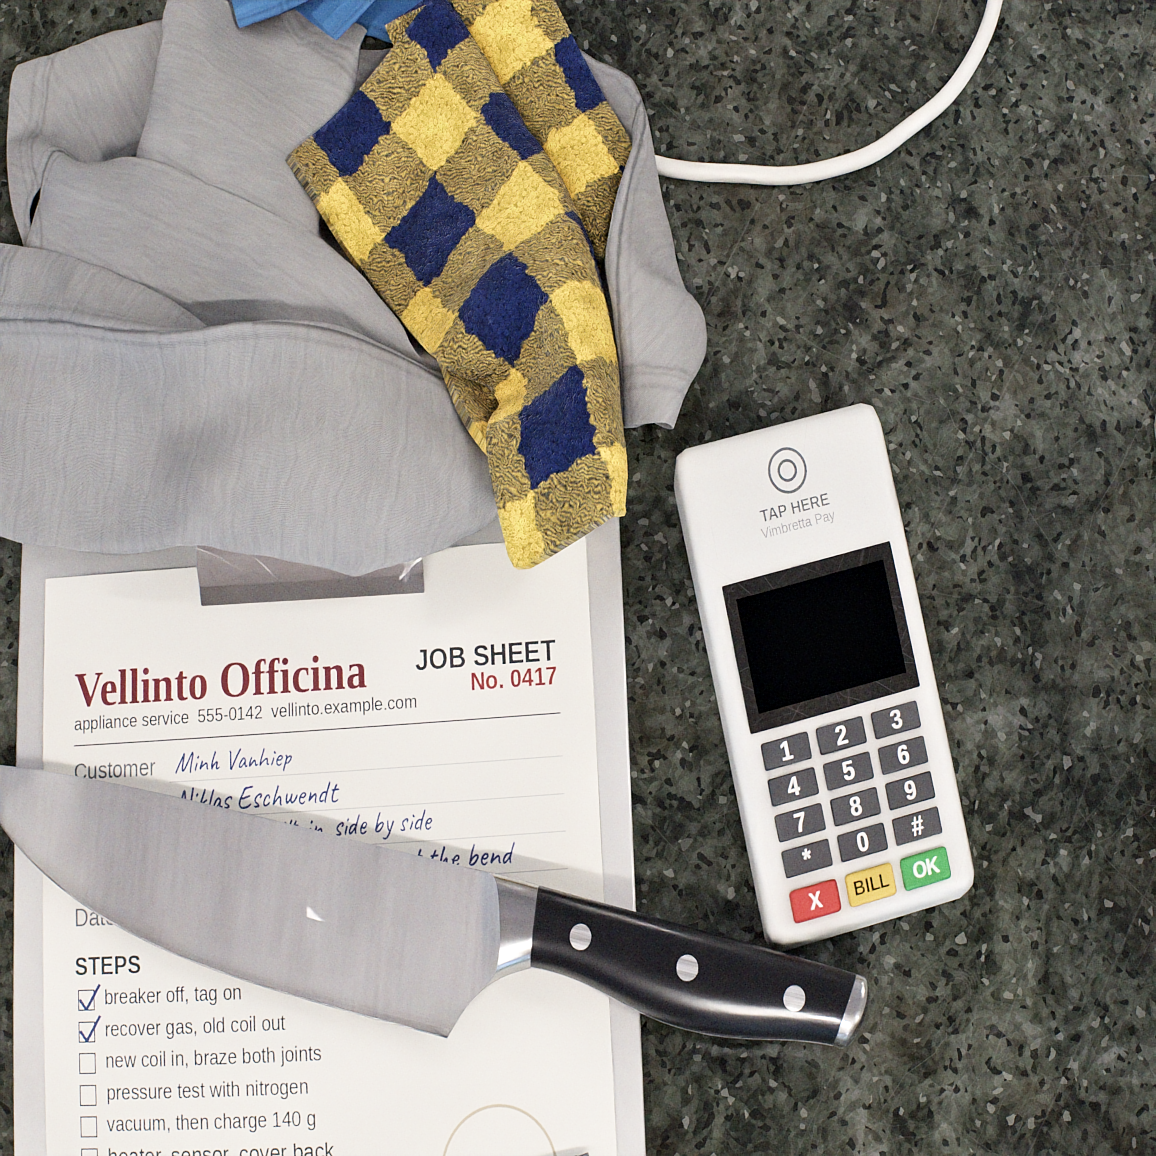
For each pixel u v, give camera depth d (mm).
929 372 762
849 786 698
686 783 724
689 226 779
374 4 802
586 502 699
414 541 719
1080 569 740
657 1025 702
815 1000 676
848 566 711
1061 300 768
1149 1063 692
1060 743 724
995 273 772
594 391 709
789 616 707
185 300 758
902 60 797
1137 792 718
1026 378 760
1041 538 744
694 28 802
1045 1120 689
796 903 688
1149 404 756
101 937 708
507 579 739
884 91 793
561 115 779
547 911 688
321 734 726
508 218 753
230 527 716
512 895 691
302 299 750
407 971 695
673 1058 699
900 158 785
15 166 785
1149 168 782
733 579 711
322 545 717
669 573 744
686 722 729
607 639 734
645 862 717
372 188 778
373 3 802
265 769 723
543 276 728
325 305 751
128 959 706
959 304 769
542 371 728
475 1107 691
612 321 749
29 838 713
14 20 813
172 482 725
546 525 706
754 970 679
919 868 690
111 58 790
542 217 746
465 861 713
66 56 792
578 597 737
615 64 799
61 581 743
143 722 729
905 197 781
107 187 758
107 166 763
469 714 727
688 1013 679
